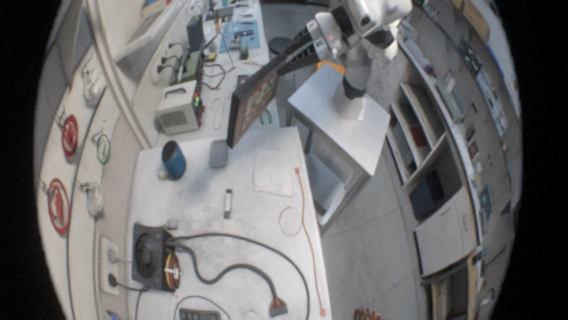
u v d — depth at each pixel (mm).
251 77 308
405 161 1582
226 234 488
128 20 392
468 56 583
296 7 3556
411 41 1240
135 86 536
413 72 1338
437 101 928
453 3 528
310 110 776
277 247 489
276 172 598
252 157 620
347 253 1293
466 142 778
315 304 414
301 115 785
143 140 624
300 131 1828
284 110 1947
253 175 590
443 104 937
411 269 1163
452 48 863
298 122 1881
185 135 771
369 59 592
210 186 561
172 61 934
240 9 1504
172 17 845
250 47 1123
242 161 611
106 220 321
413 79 1409
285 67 361
